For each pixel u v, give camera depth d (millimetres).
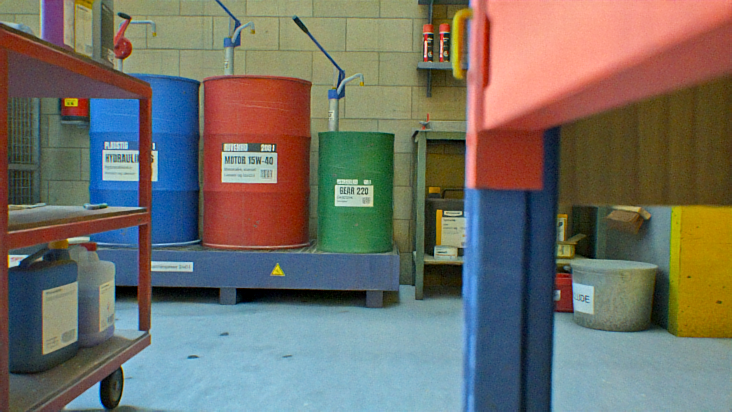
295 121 3914
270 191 3837
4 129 1310
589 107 392
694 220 3131
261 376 2431
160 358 2648
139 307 2144
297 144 3932
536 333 620
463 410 684
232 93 3817
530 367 621
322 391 2272
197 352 2747
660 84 296
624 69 258
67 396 1595
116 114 3830
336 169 3739
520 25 459
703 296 3144
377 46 4525
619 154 683
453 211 4241
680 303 3148
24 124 4398
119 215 1907
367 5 4515
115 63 4566
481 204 599
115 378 2085
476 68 589
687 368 2627
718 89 679
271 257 3730
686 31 198
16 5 4565
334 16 4523
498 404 604
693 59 235
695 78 278
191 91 4007
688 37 201
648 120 681
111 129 3835
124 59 4226
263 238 3844
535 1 414
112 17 2061
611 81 290
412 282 4527
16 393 1523
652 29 222
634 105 681
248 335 3055
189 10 4542
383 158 3775
